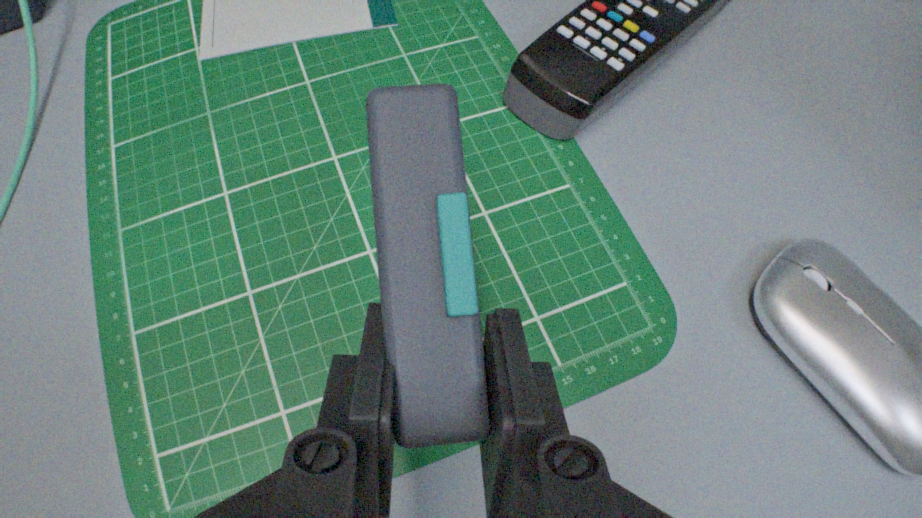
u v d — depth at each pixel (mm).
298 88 269
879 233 249
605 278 228
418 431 111
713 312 227
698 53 298
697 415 207
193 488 185
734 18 316
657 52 264
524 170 251
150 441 191
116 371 202
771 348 220
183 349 208
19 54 287
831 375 197
